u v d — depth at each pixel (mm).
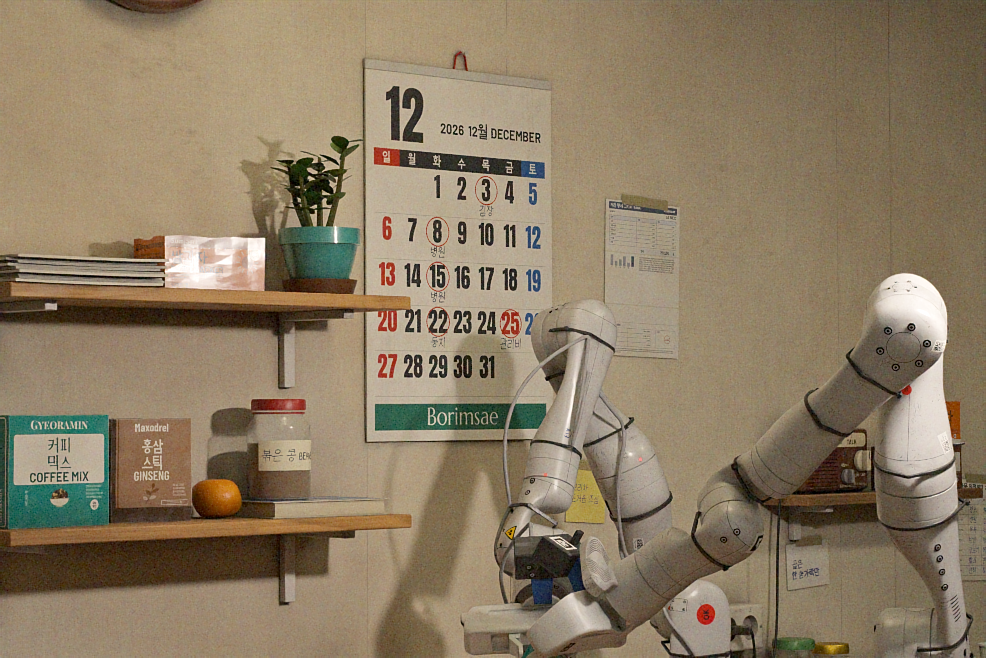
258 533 3205
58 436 3058
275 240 3457
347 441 3537
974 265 4580
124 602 3267
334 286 3353
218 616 3372
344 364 3537
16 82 3176
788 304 4212
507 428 3383
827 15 4306
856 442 4201
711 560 2929
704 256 4069
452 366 3671
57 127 3217
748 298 4142
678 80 4038
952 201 4539
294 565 3447
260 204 3441
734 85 4133
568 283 3851
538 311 3796
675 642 3498
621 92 3945
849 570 4304
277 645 3440
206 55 3385
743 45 4151
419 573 3623
